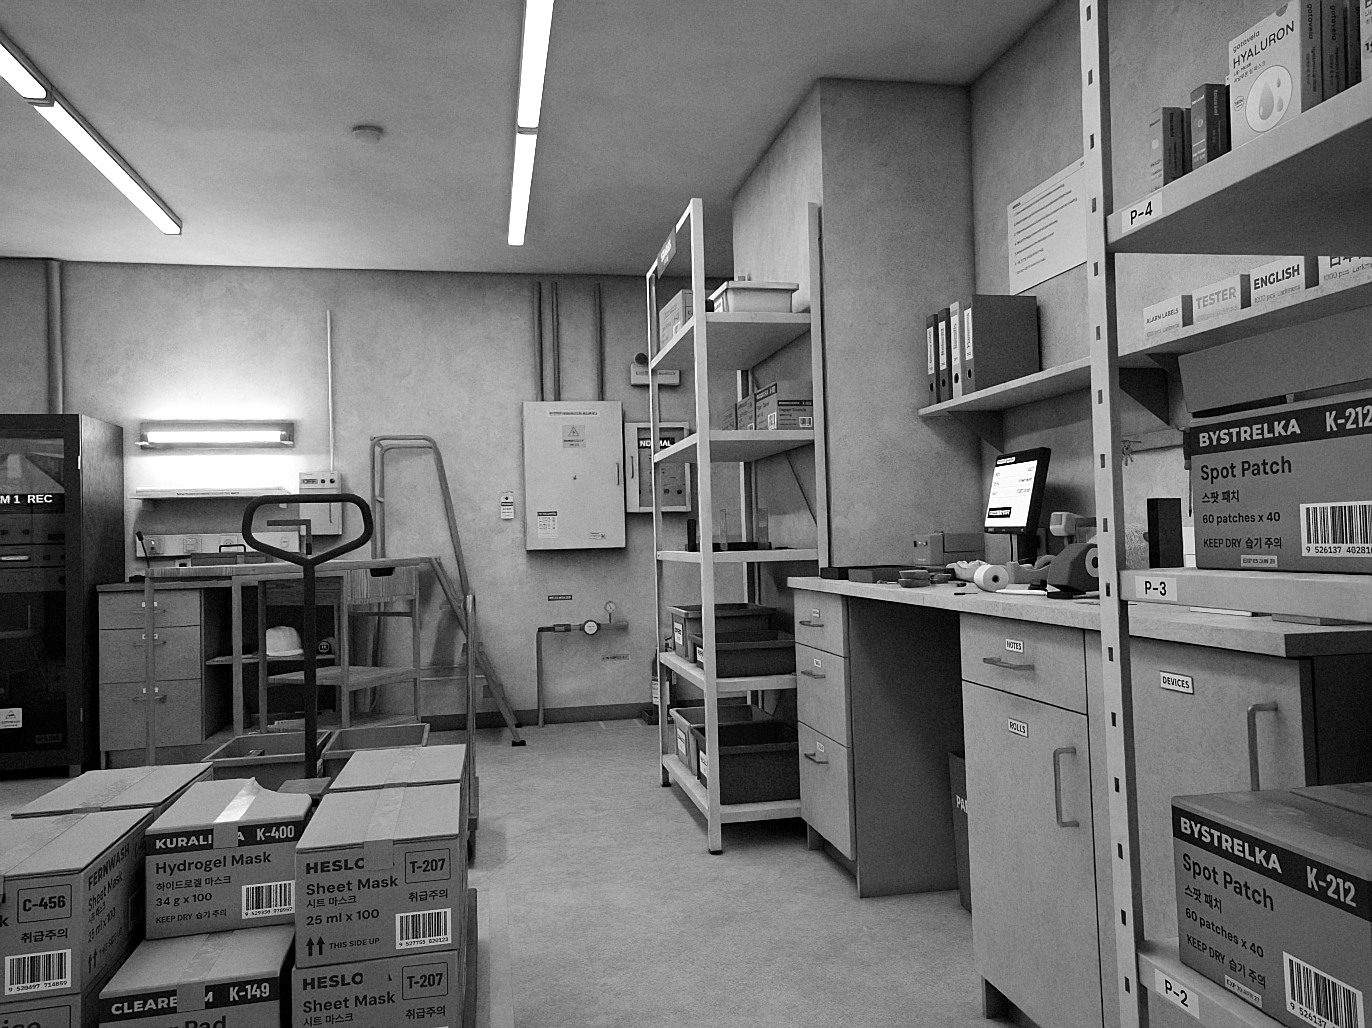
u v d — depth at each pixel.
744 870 3.275
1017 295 3.232
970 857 2.258
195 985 1.743
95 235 5.162
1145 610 1.748
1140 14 2.759
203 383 5.700
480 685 5.930
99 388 5.601
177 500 5.656
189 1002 1.740
